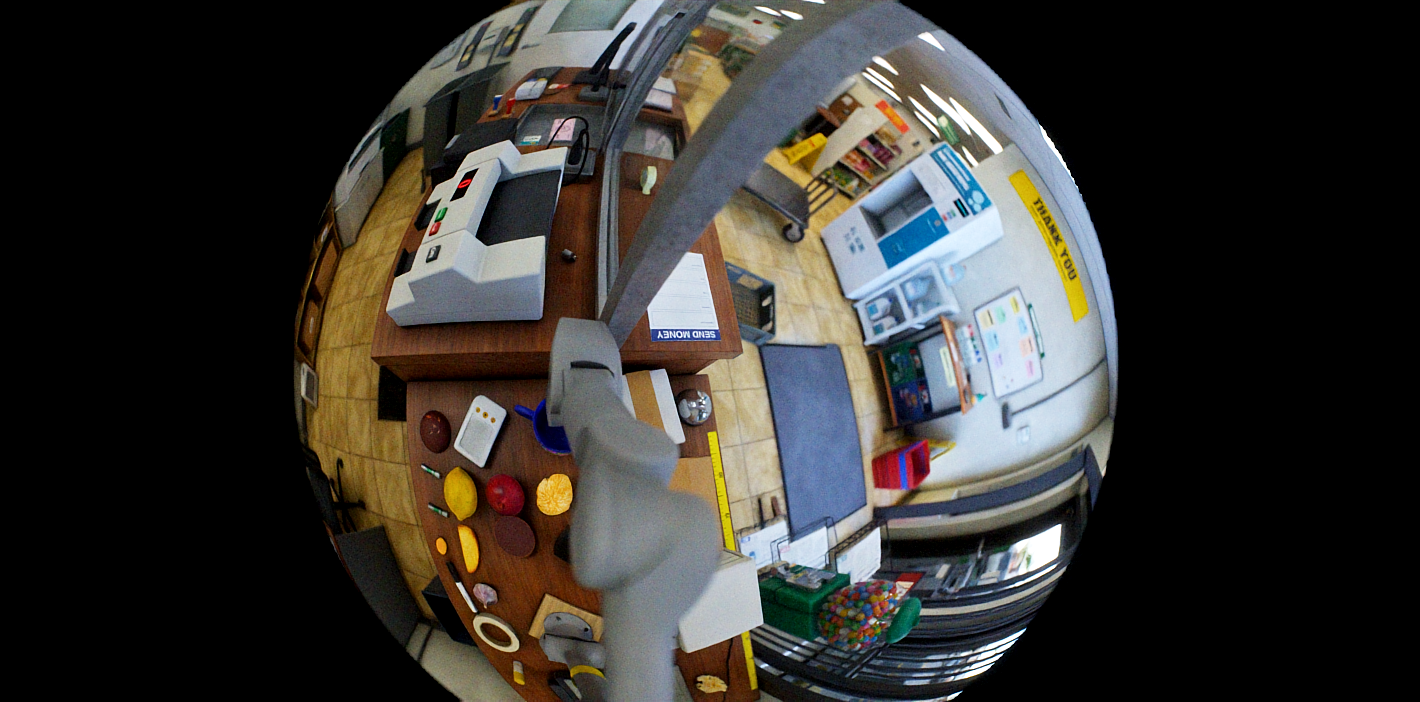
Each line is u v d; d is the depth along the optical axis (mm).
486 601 304
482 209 301
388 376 809
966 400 1694
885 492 2195
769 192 2092
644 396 569
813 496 1793
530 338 430
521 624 346
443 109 500
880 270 2195
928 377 2380
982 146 1811
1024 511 754
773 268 2241
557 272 480
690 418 652
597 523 116
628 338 512
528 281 330
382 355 267
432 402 418
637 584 113
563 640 305
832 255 2643
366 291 727
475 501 384
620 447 181
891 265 2090
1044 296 1042
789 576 719
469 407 463
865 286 2376
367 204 527
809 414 1966
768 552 1275
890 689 201
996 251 1506
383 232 803
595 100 661
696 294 603
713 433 704
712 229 688
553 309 461
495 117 472
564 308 471
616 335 432
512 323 420
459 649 331
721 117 143
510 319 407
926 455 2044
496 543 405
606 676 86
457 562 334
